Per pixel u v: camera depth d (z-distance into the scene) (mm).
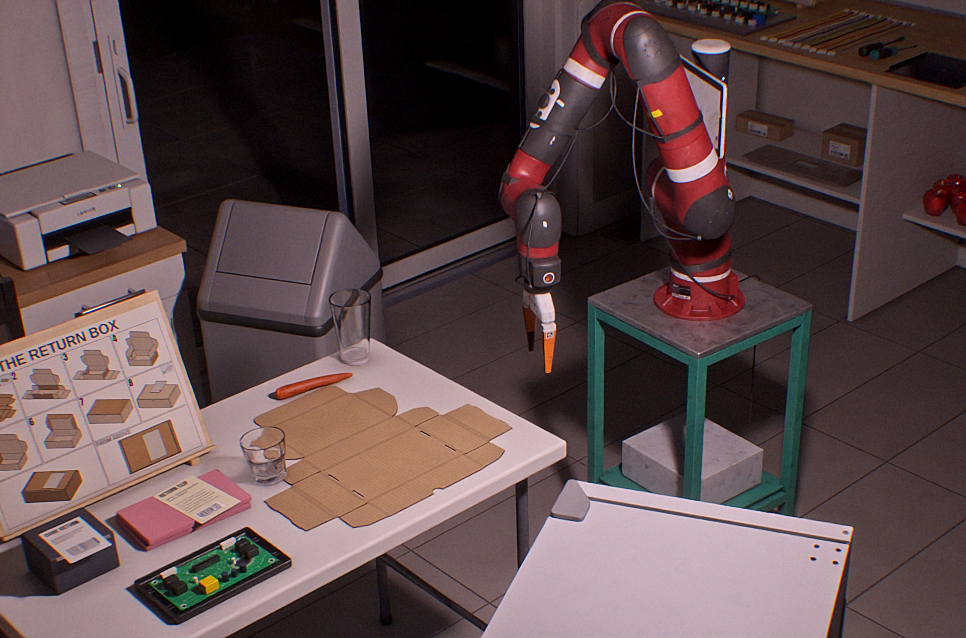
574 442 4190
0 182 3654
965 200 4629
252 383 3667
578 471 4057
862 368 4511
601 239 5417
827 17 4821
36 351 2597
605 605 2185
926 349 4604
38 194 3575
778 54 4541
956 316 4793
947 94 4144
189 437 2780
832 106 5294
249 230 3593
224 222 3618
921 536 3742
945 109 4689
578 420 4295
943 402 4319
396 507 2625
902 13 4844
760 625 2133
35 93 3793
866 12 4846
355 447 2806
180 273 3713
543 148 2979
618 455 4122
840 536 2318
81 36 3806
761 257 5236
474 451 2780
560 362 4606
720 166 2948
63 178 3664
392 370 3074
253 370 3644
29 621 2378
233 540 2522
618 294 3400
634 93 5377
